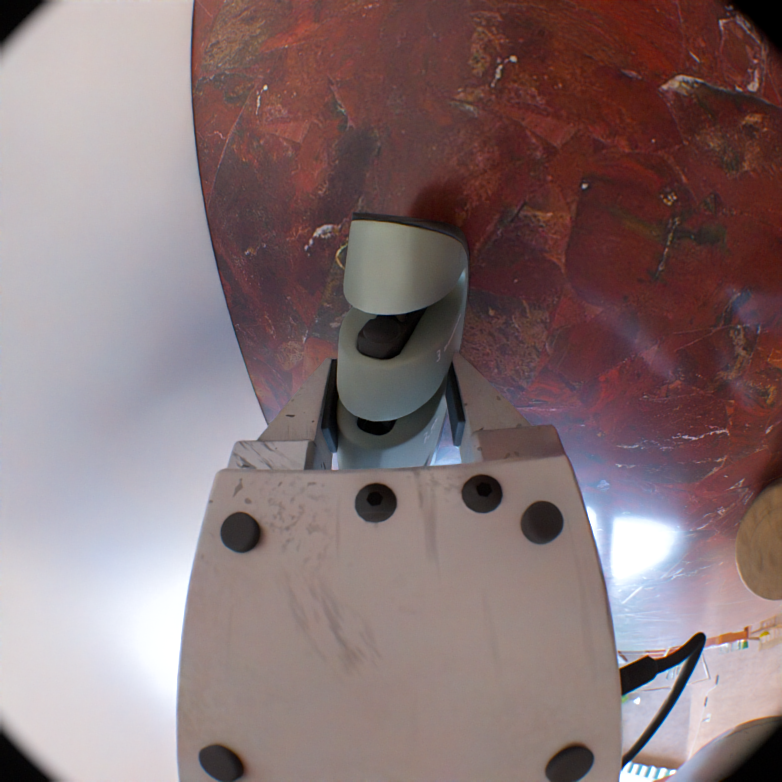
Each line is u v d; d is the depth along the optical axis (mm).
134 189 73
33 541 55
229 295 143
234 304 147
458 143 67
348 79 60
